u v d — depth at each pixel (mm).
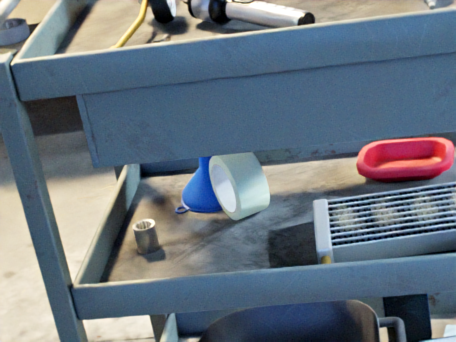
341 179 2011
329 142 1616
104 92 1624
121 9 1878
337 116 1598
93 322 2656
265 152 2114
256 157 2121
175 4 1855
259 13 1670
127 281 1748
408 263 1671
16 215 3177
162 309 1754
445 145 1988
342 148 2093
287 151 2108
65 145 3518
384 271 1681
